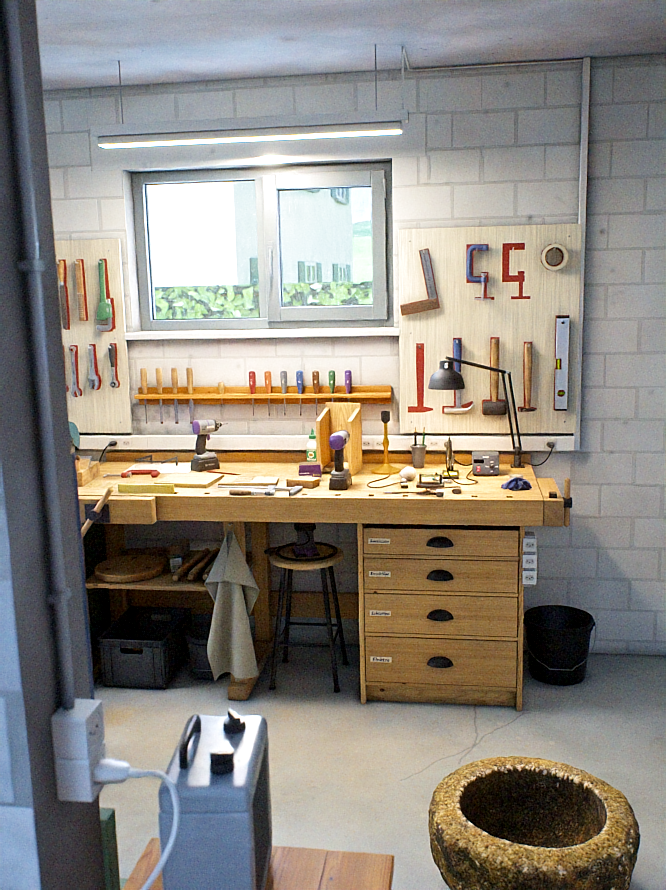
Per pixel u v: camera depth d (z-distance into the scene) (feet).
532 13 9.717
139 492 11.571
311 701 11.917
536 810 8.467
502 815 8.446
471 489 11.317
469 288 12.415
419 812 9.363
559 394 12.502
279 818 9.318
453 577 11.292
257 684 12.465
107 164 12.949
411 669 11.605
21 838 3.495
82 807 3.914
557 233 12.110
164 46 10.684
